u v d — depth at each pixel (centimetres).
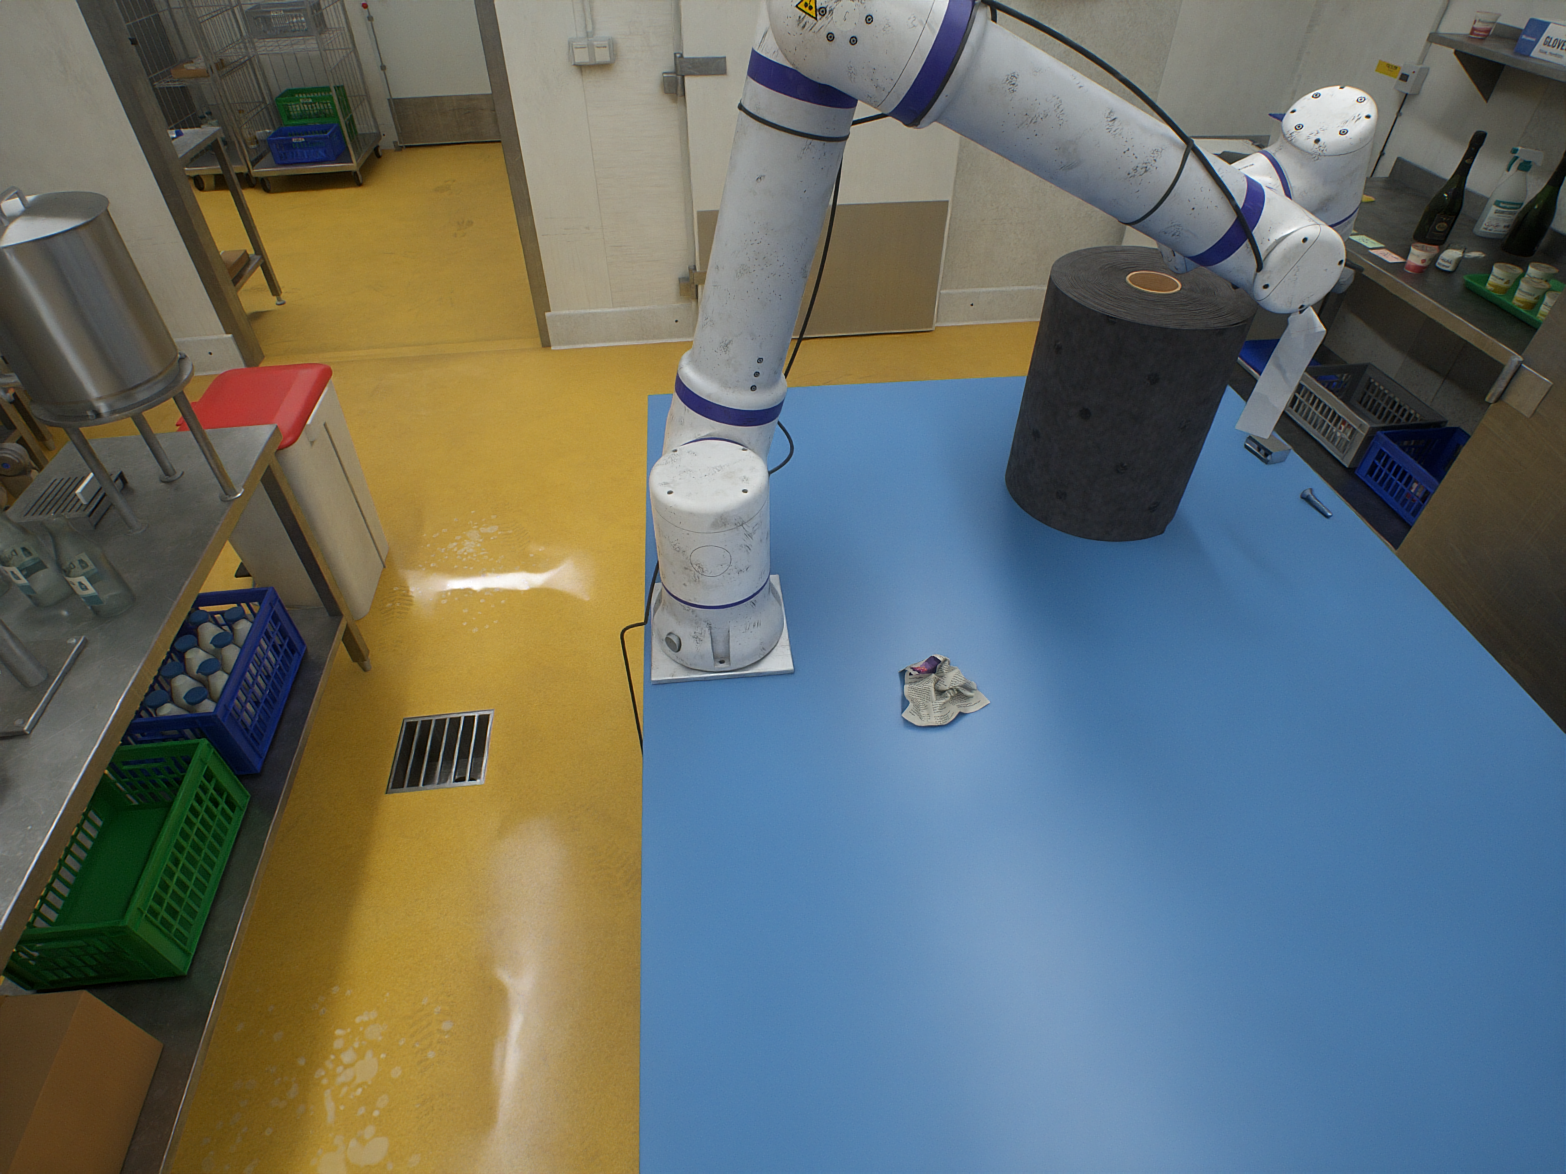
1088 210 376.7
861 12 71.2
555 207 345.7
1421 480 245.0
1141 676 121.4
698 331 111.1
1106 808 105.1
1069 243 386.4
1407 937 92.4
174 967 148.9
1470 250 246.4
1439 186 279.0
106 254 132.8
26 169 306.9
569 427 335.9
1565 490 157.3
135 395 144.0
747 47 306.1
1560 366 155.8
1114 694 118.9
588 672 240.1
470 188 557.4
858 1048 84.4
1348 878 97.8
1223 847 101.0
